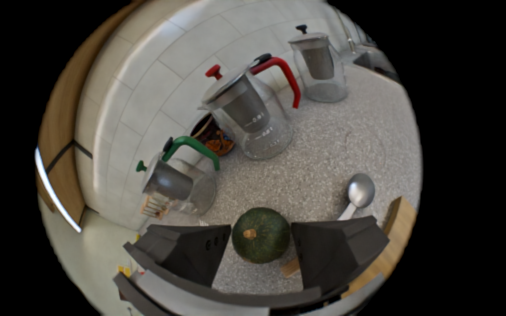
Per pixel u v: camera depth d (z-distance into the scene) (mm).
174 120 258
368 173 62
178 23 74
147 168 172
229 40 143
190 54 153
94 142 177
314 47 63
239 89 107
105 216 424
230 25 108
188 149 330
